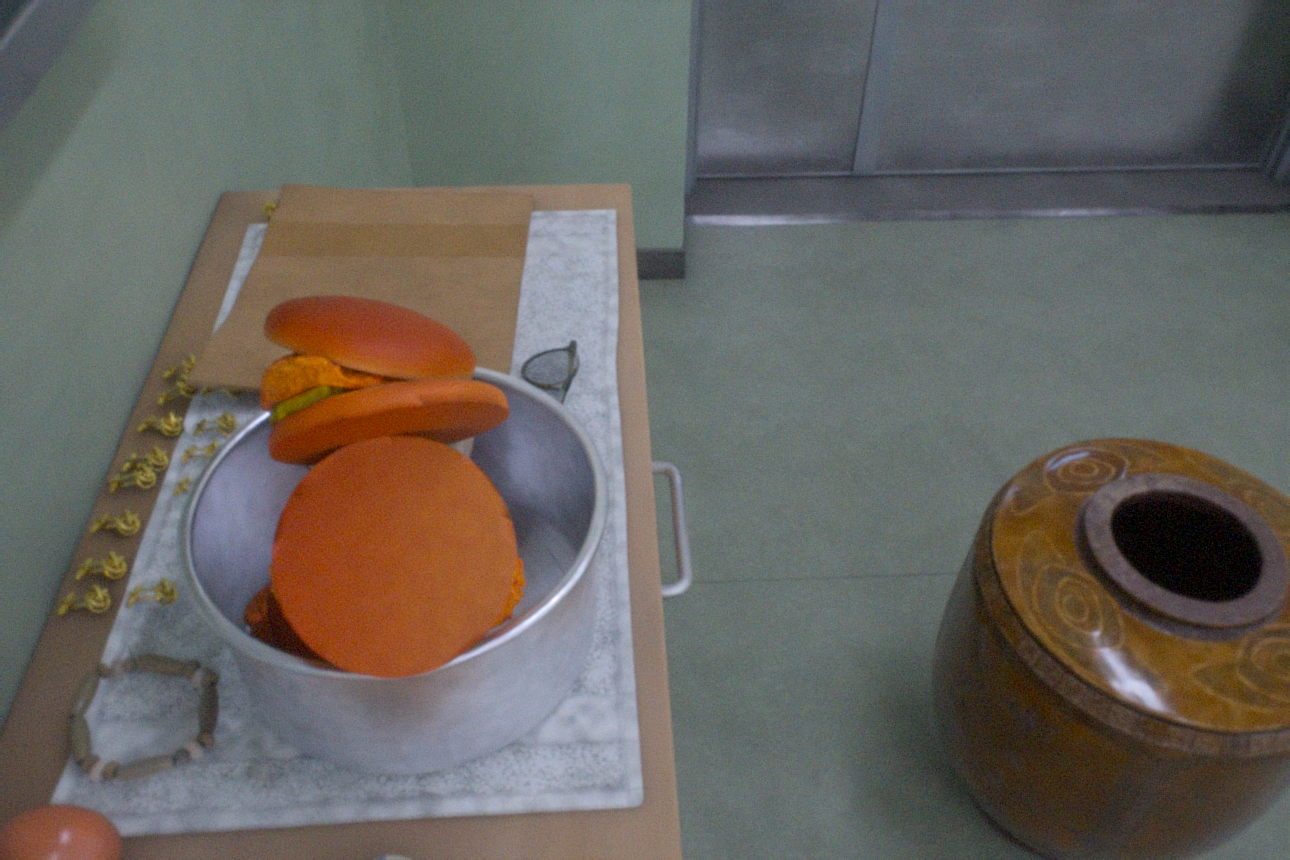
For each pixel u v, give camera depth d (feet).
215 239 3.091
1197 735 3.390
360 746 1.839
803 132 8.028
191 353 2.643
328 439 1.617
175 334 2.790
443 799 1.883
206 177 3.155
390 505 1.665
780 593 5.519
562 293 2.905
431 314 2.808
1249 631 3.551
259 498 2.119
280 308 1.627
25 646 2.095
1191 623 3.501
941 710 4.281
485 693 1.807
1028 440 6.319
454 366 1.632
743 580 5.574
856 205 8.058
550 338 2.769
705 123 7.939
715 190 8.185
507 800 1.884
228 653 2.091
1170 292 7.340
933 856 4.556
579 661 2.021
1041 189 8.238
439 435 1.764
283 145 3.957
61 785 1.896
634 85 6.470
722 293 7.284
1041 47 7.681
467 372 1.671
